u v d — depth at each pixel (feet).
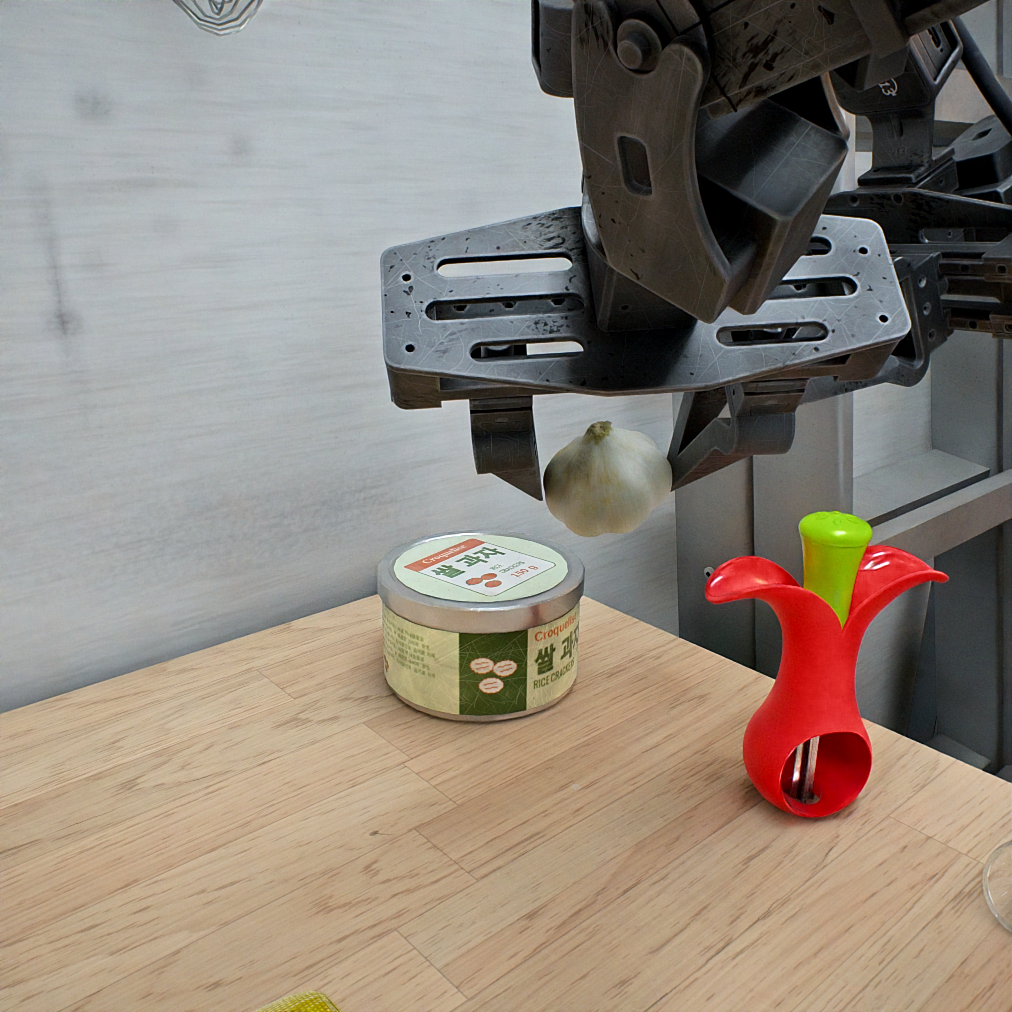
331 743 1.537
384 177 1.888
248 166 1.703
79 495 1.653
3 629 1.626
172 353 1.697
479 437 0.997
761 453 1.030
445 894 1.218
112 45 1.510
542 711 1.634
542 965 1.110
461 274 2.072
